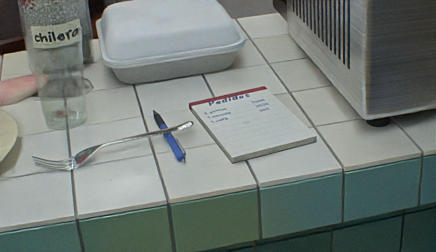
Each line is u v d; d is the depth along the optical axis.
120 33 1.021
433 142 0.848
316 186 0.816
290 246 1.005
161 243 0.802
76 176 0.832
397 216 1.028
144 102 0.987
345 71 0.885
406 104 0.857
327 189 0.821
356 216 0.848
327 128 0.894
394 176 0.836
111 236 0.784
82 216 0.767
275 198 0.810
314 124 0.905
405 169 0.835
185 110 0.959
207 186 0.798
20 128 0.944
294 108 0.945
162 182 0.822
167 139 0.879
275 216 0.821
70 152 0.893
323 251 1.023
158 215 0.786
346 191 0.829
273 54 1.102
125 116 0.955
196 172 0.825
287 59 1.083
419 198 0.863
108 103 0.992
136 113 0.960
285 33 1.174
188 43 1.016
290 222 0.830
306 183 0.811
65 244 0.775
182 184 0.805
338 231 1.013
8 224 0.754
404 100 0.854
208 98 0.966
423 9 0.807
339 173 0.818
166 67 1.025
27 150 0.892
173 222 0.794
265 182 0.800
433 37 0.826
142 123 0.935
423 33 0.821
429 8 0.808
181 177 0.817
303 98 0.968
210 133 0.894
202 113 0.931
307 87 0.997
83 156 0.855
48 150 0.889
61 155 0.876
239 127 0.893
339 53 0.894
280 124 0.893
